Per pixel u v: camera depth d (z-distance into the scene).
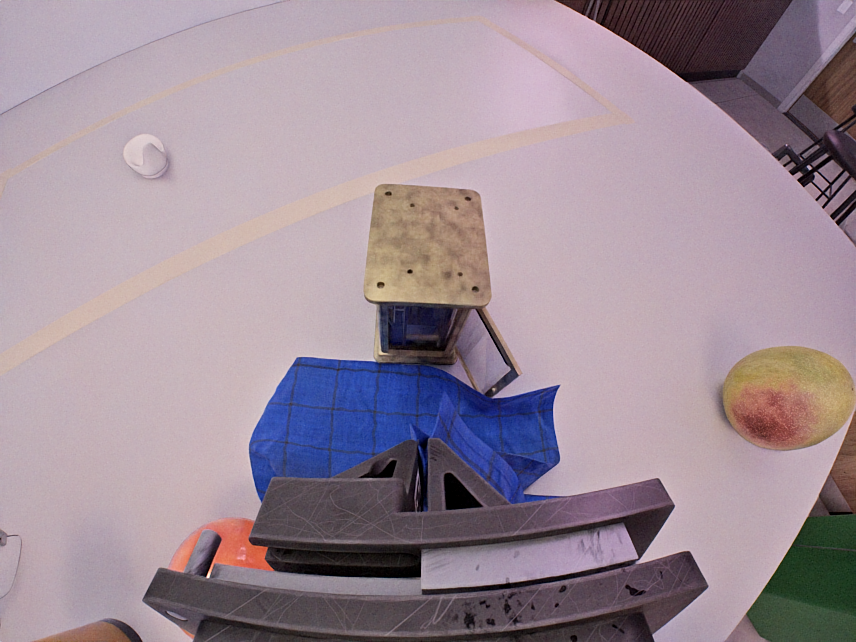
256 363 0.258
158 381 0.242
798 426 0.170
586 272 0.320
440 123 0.406
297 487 0.069
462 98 0.439
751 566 0.201
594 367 0.277
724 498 0.229
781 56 2.201
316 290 0.290
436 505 0.090
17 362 0.229
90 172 0.347
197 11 0.546
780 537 0.211
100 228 0.306
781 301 0.334
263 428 0.223
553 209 0.353
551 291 0.307
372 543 0.057
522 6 0.690
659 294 0.317
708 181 0.421
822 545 0.567
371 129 0.392
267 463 0.220
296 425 0.232
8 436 0.199
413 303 0.172
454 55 0.505
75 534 0.178
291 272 0.296
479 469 0.142
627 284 0.319
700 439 0.253
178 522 0.198
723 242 0.365
